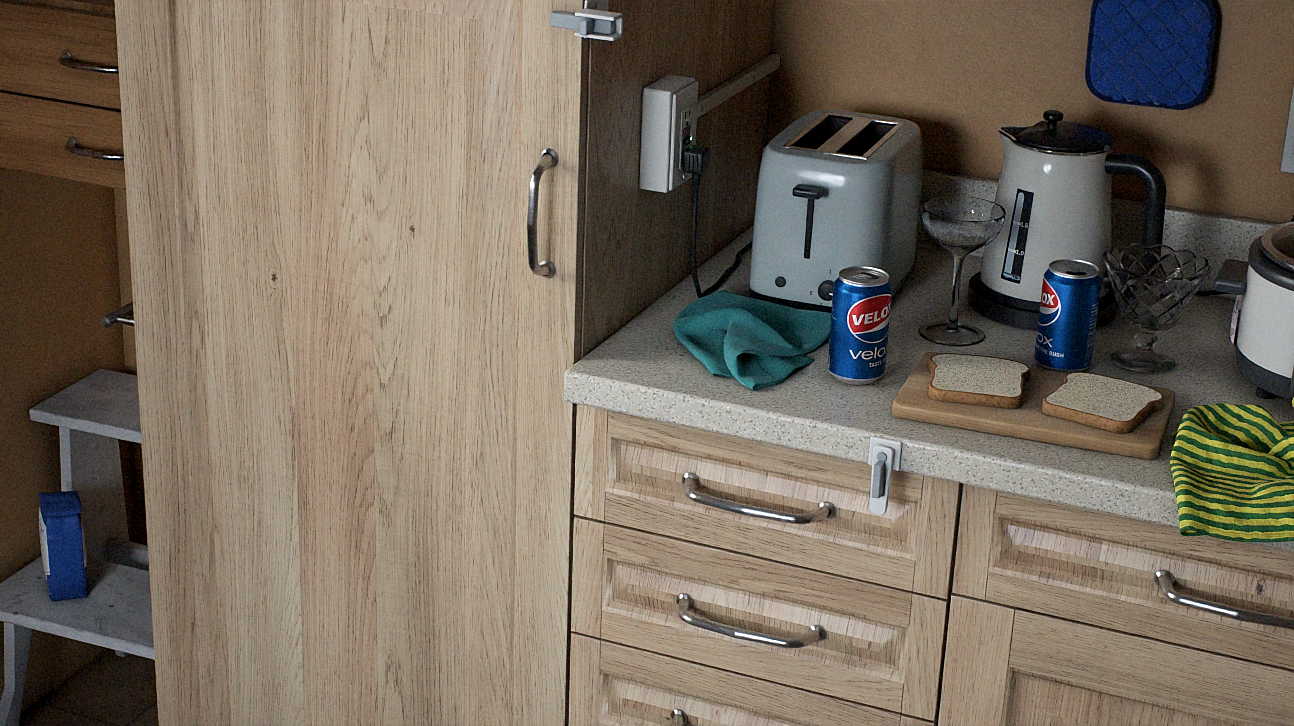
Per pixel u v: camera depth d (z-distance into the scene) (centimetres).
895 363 236.1
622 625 243.2
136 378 329.8
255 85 238.2
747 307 248.0
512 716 254.4
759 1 268.0
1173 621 215.2
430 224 235.1
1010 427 217.5
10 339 311.5
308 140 237.9
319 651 263.3
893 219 248.4
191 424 259.4
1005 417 218.8
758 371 230.7
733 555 233.8
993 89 266.1
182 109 244.3
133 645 302.9
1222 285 231.7
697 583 238.0
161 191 248.5
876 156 245.0
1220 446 212.5
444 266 236.3
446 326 238.9
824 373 232.5
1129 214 262.3
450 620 253.2
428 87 229.2
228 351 252.9
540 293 232.3
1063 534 217.7
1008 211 247.1
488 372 239.0
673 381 228.8
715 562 235.1
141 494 347.6
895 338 243.4
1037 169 243.3
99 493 332.2
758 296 251.0
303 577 260.3
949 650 226.9
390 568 254.2
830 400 225.5
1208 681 215.9
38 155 290.2
